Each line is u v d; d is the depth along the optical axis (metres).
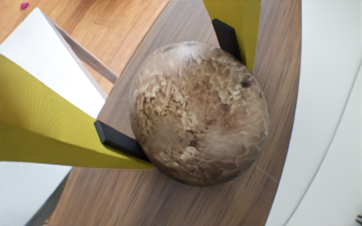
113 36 1.243
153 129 0.055
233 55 0.061
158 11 1.219
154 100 0.053
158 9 1.225
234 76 0.051
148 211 0.077
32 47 0.376
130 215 0.078
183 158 0.053
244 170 0.055
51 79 0.325
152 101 0.053
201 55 0.054
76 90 0.301
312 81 0.076
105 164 0.052
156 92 0.053
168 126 0.052
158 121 0.053
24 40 0.396
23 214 0.261
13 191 0.279
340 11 0.082
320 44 0.080
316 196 0.062
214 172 0.053
